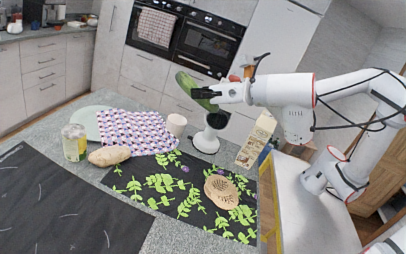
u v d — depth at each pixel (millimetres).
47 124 602
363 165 580
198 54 1874
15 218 318
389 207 2164
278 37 1634
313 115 455
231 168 786
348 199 640
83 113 710
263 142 741
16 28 1118
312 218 673
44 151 509
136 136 734
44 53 1456
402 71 1370
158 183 595
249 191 704
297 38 1600
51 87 1713
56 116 654
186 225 505
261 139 739
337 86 524
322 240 587
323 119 2495
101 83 2249
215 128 721
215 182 652
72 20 2014
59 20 1748
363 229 1948
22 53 1222
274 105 425
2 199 332
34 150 490
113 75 2165
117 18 1847
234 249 483
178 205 552
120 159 574
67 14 2033
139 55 1950
